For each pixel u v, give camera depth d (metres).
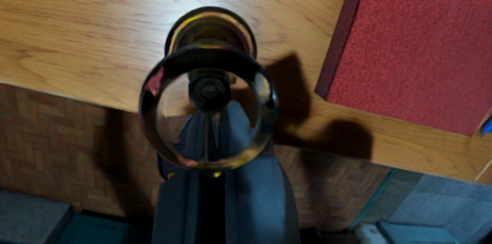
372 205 1.765
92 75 0.170
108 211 1.418
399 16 0.153
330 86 0.175
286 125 0.215
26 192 1.267
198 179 0.060
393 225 1.918
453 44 0.170
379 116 0.225
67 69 0.164
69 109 1.070
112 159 1.238
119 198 1.376
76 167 1.233
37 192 1.278
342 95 0.179
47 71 0.162
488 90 0.199
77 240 1.151
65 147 1.163
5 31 0.144
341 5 0.170
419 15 0.155
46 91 0.170
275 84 0.195
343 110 0.216
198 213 0.054
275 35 0.176
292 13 0.169
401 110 0.194
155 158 1.271
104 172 1.272
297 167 1.437
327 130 0.224
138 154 1.246
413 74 0.178
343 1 0.169
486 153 0.287
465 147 0.272
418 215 1.976
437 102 0.196
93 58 0.164
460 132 0.220
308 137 0.225
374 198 1.718
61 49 0.157
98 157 1.221
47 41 0.152
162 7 0.155
